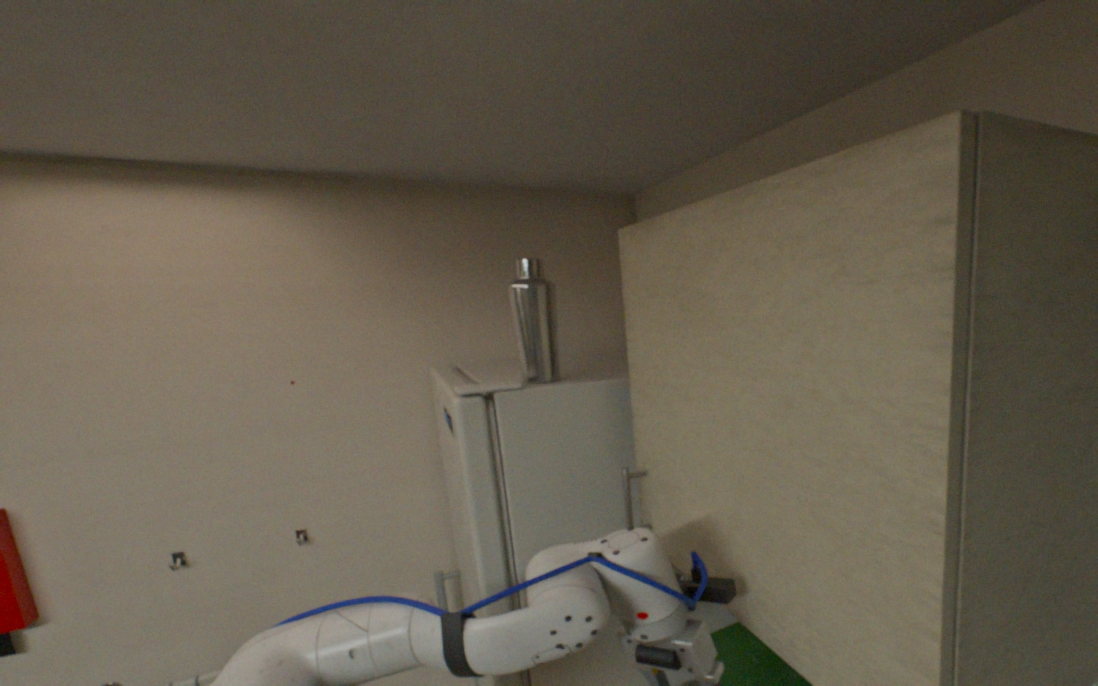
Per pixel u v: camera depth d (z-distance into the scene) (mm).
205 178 1094
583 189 1441
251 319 1162
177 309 1102
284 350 1197
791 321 532
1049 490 473
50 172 992
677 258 715
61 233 1009
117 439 1087
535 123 908
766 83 774
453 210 1318
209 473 1164
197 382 1133
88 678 1117
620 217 1522
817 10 582
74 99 743
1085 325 463
